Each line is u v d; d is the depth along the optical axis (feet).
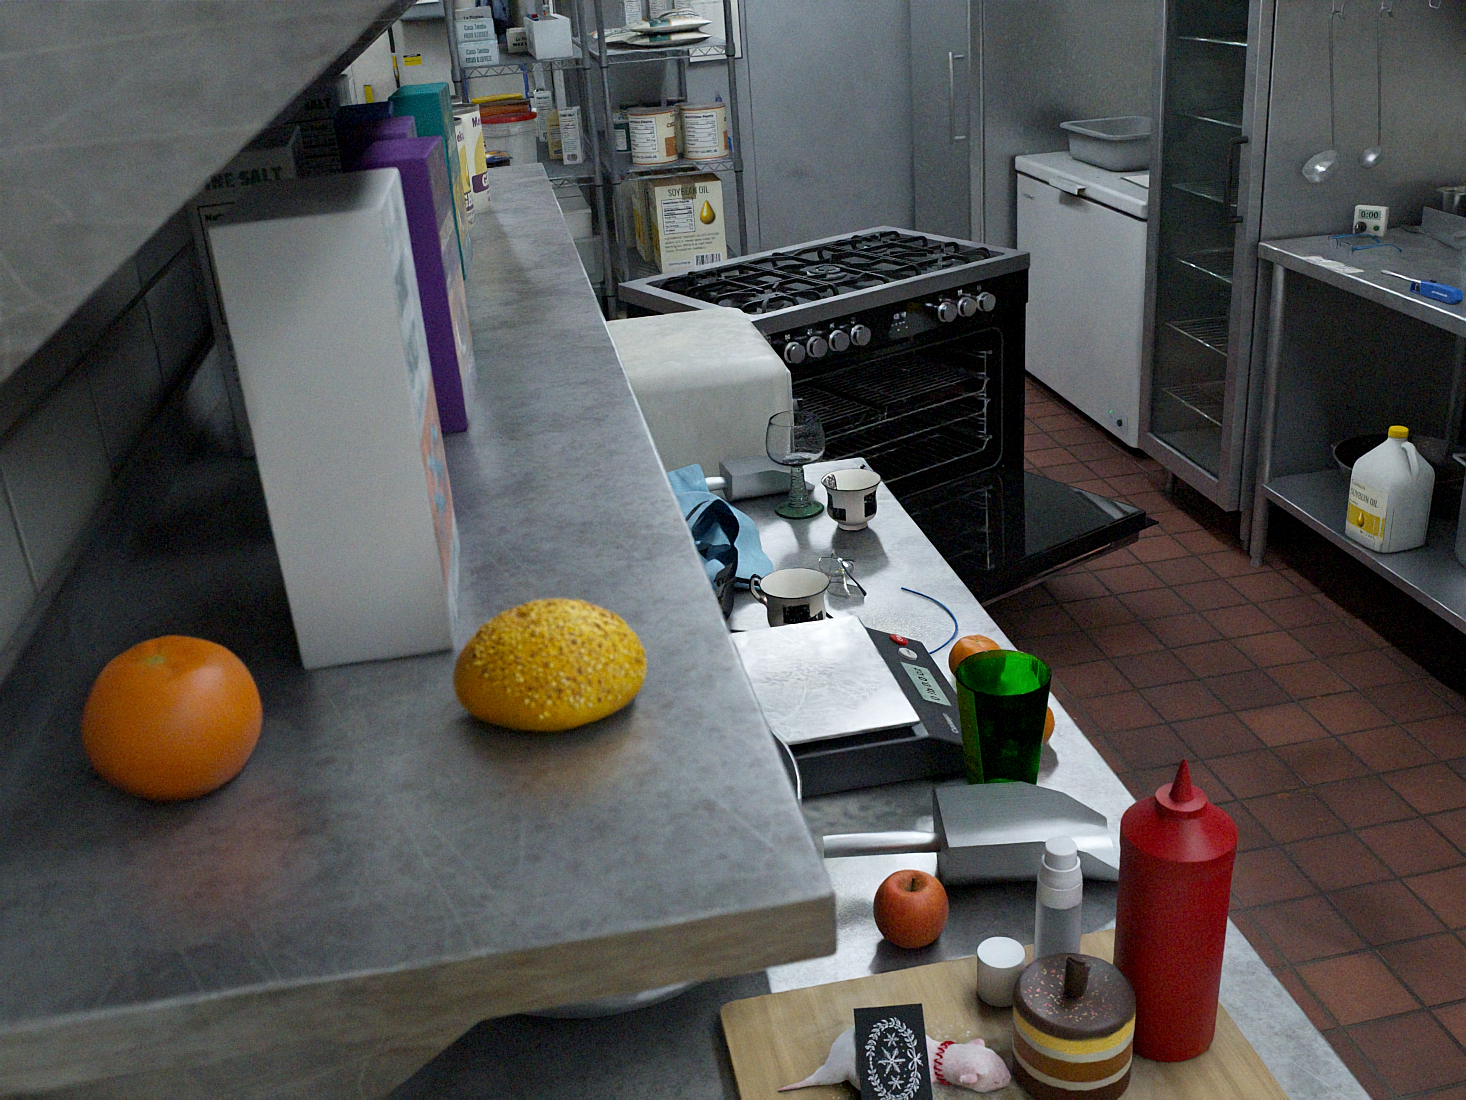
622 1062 3.509
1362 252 10.827
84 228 1.268
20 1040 1.307
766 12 18.653
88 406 2.334
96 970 1.367
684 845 1.496
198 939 1.403
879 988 3.597
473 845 1.523
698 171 15.313
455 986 1.371
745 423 7.557
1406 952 7.777
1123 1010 3.111
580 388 3.070
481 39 15.260
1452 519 11.154
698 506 6.476
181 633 2.071
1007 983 3.463
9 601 1.867
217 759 1.600
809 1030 3.476
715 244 15.832
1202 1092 3.186
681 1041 3.563
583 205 16.168
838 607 5.785
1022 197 17.137
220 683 1.618
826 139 19.482
